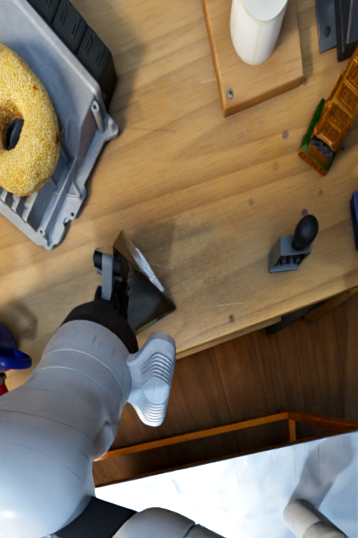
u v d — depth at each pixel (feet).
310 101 1.207
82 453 0.447
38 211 1.238
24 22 0.984
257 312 1.526
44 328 1.483
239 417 4.466
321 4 1.093
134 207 1.308
